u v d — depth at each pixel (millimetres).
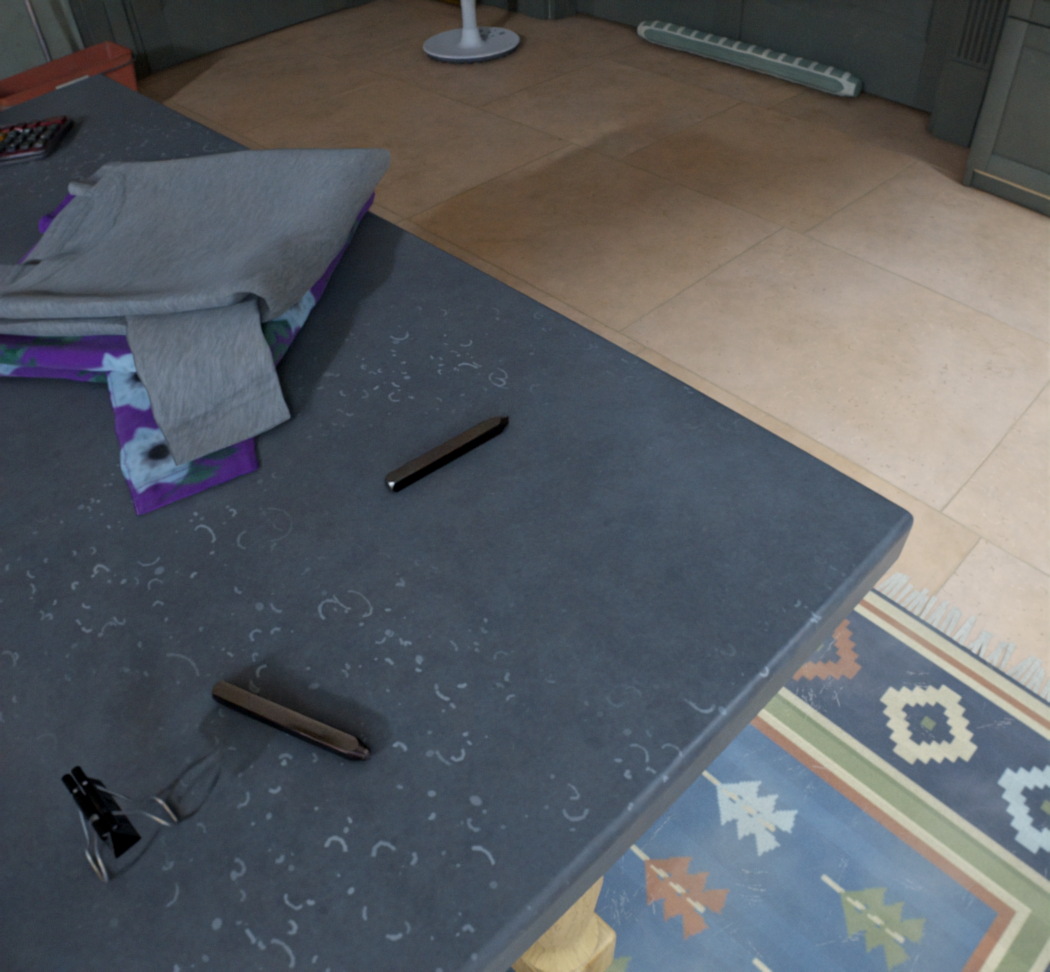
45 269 464
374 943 222
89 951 220
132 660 291
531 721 269
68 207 526
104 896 232
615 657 284
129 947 221
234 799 253
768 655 282
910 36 2354
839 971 868
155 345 387
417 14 3364
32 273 463
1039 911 890
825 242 1928
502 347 408
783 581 303
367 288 451
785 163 2226
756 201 2077
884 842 967
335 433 370
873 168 2196
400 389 389
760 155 2264
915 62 2384
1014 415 1488
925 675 1123
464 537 325
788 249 1911
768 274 1839
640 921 922
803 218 2010
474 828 245
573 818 246
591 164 2257
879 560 311
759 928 908
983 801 991
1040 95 1829
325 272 448
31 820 249
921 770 1027
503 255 1939
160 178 525
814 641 298
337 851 241
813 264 1863
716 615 294
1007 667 1128
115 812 222
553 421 369
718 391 1567
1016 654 1141
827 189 2114
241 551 325
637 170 2220
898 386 1557
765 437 356
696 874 957
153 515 340
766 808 1008
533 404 377
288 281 400
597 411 372
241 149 596
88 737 269
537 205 2103
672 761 257
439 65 2886
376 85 2779
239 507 341
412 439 365
